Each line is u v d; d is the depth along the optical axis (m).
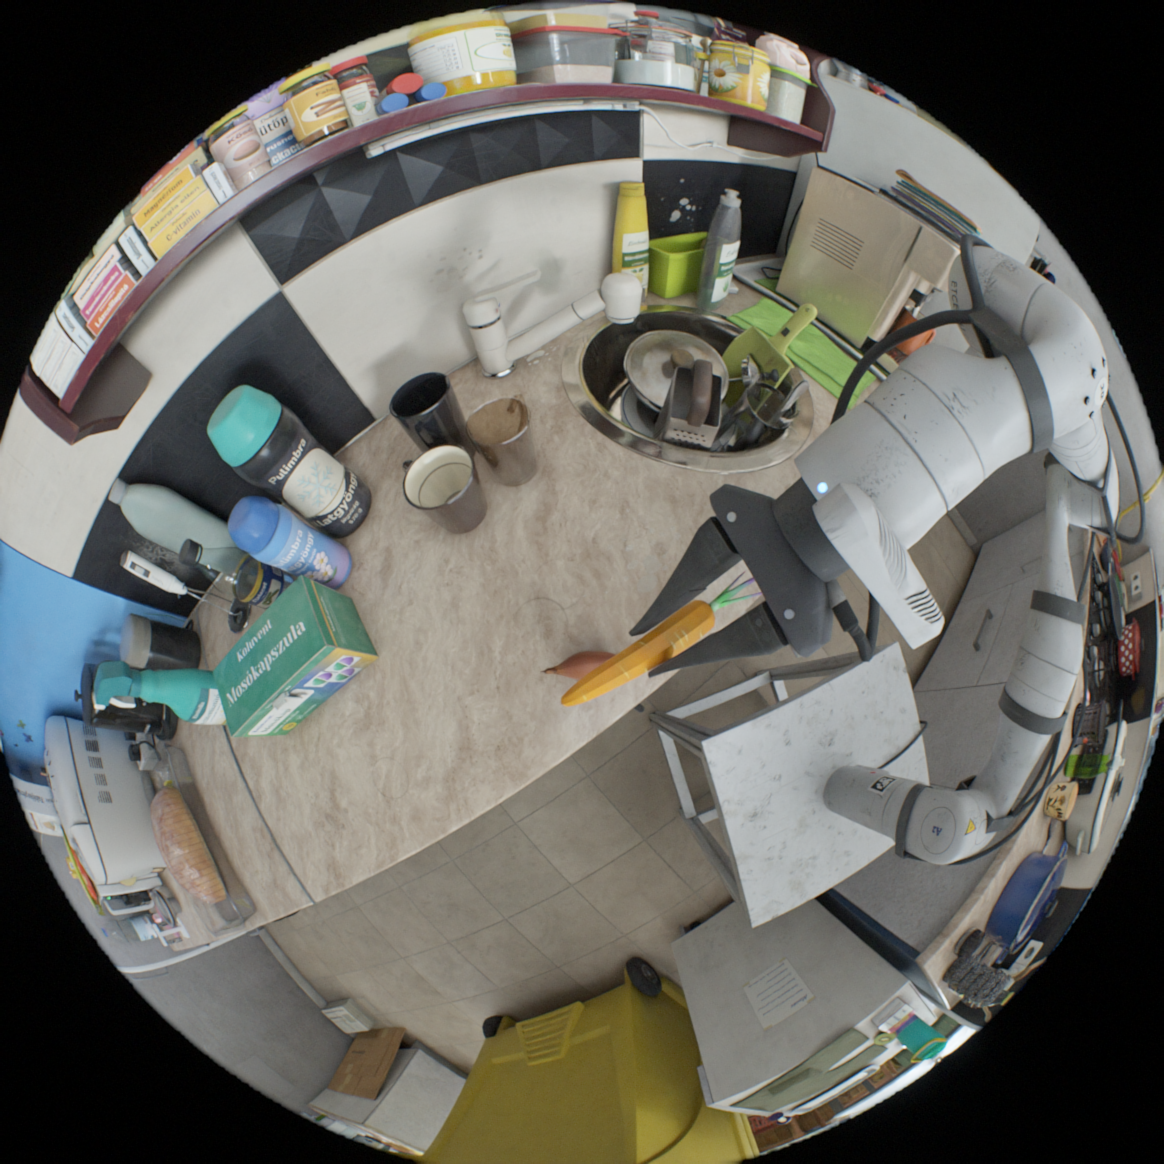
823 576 0.162
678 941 0.903
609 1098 0.269
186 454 0.292
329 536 0.456
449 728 0.392
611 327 0.555
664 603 0.256
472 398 0.520
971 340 0.080
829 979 0.379
